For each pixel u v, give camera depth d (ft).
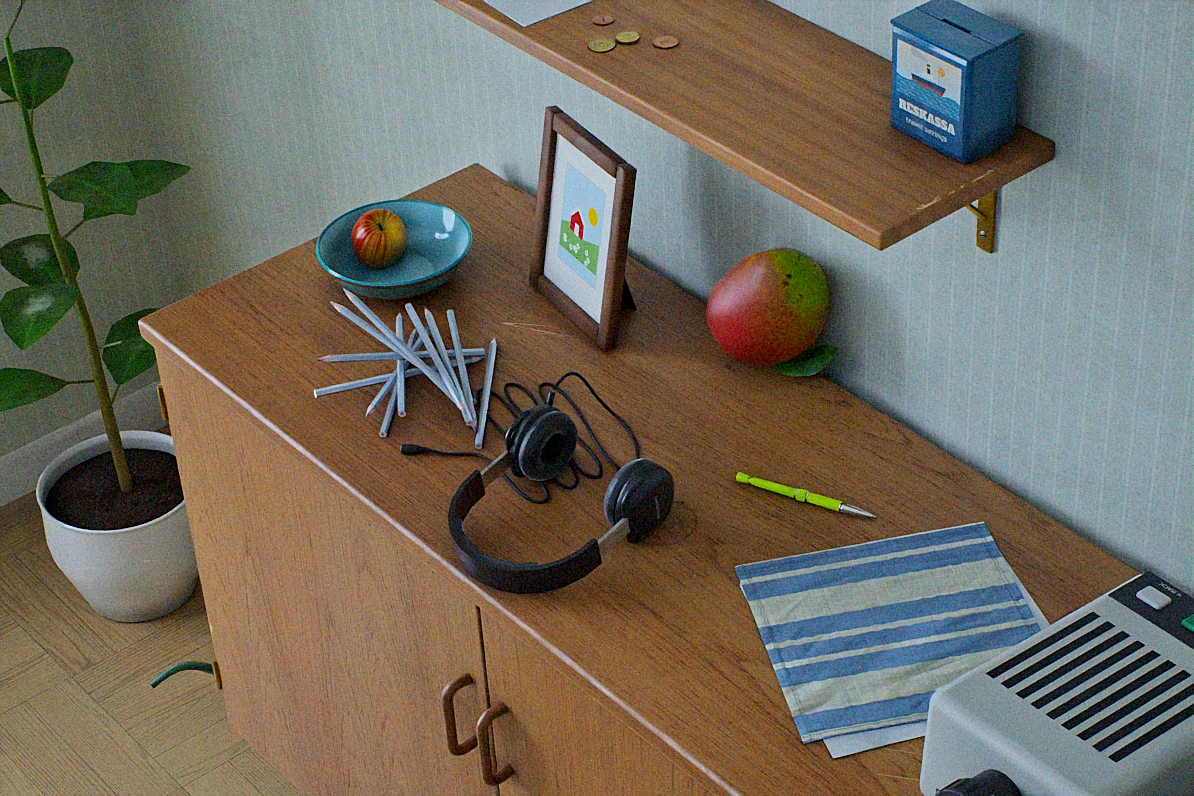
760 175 6.740
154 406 12.115
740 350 7.815
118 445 10.804
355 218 8.595
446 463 7.710
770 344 7.747
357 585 7.994
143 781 10.315
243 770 10.332
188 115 11.066
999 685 6.178
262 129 10.542
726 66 7.156
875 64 7.116
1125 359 6.910
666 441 7.733
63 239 10.120
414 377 8.071
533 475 7.509
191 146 11.186
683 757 6.684
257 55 10.277
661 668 6.937
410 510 7.542
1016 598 7.066
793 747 6.668
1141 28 6.317
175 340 8.311
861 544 7.291
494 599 7.205
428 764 8.182
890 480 7.521
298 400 8.010
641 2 7.484
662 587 7.202
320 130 10.126
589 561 7.203
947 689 6.168
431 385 8.031
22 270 10.538
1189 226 6.490
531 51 7.370
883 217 6.497
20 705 10.715
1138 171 6.549
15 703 10.727
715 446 7.699
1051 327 7.097
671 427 7.787
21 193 11.076
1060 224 6.877
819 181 6.651
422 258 8.568
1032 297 7.105
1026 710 6.103
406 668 7.976
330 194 10.307
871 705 6.764
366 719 8.440
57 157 11.110
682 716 6.784
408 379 8.064
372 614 8.001
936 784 6.264
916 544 7.273
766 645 6.974
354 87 9.739
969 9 6.662
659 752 6.840
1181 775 6.042
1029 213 6.958
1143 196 6.575
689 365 8.035
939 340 7.529
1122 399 6.992
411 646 7.867
